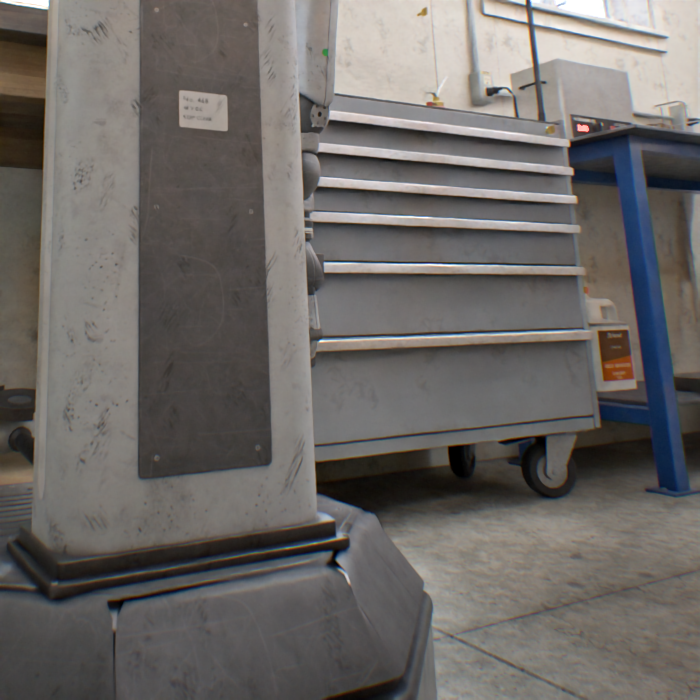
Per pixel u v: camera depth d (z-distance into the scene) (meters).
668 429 1.949
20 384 1.801
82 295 0.614
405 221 1.734
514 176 1.963
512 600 1.240
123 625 0.523
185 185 0.662
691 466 2.243
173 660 0.519
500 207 1.919
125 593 0.550
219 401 0.635
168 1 0.693
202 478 0.617
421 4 2.647
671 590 1.272
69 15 0.676
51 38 0.714
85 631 0.524
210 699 0.509
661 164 2.592
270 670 0.535
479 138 1.935
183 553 0.596
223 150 0.685
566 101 2.368
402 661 0.579
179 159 0.665
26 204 1.894
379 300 1.695
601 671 0.994
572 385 1.904
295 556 0.625
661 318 2.022
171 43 0.685
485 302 1.832
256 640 0.547
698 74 3.310
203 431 0.624
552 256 1.966
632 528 1.629
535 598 1.246
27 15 1.250
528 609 1.202
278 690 0.527
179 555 0.594
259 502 0.634
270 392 0.659
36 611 0.541
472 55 2.698
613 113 2.459
